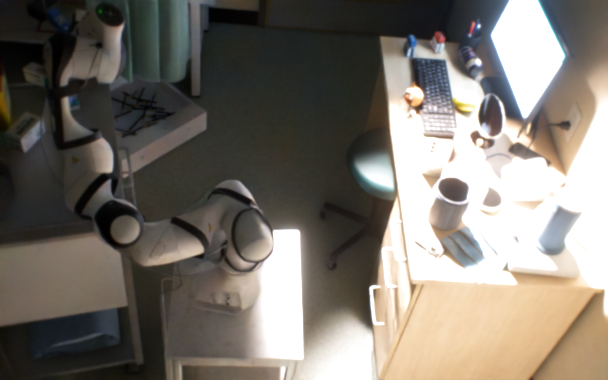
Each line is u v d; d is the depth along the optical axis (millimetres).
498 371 2604
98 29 1640
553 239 2154
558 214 2085
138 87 3571
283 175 3344
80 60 1610
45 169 2029
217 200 1857
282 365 2041
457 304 2248
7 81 3547
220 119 3545
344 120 3647
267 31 4070
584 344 2297
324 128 3590
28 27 3439
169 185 3222
